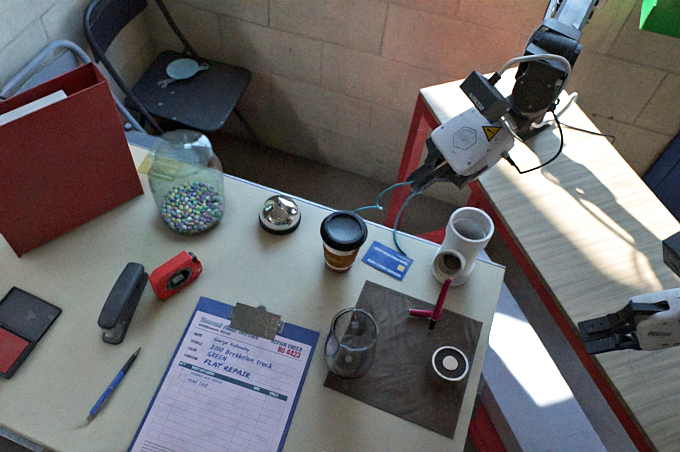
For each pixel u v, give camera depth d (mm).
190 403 920
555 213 1223
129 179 1109
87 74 955
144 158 1220
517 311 1773
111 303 959
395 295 1039
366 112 2110
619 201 1243
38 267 1066
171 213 1117
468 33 1705
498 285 1054
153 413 911
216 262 1076
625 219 1216
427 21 1727
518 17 1608
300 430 903
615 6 1485
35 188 983
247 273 1063
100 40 1830
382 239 1109
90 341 984
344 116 2169
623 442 1798
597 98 1707
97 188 1073
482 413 1695
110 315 947
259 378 945
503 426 1613
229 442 887
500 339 1719
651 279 1134
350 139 2255
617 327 801
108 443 889
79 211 1087
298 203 1156
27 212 1010
